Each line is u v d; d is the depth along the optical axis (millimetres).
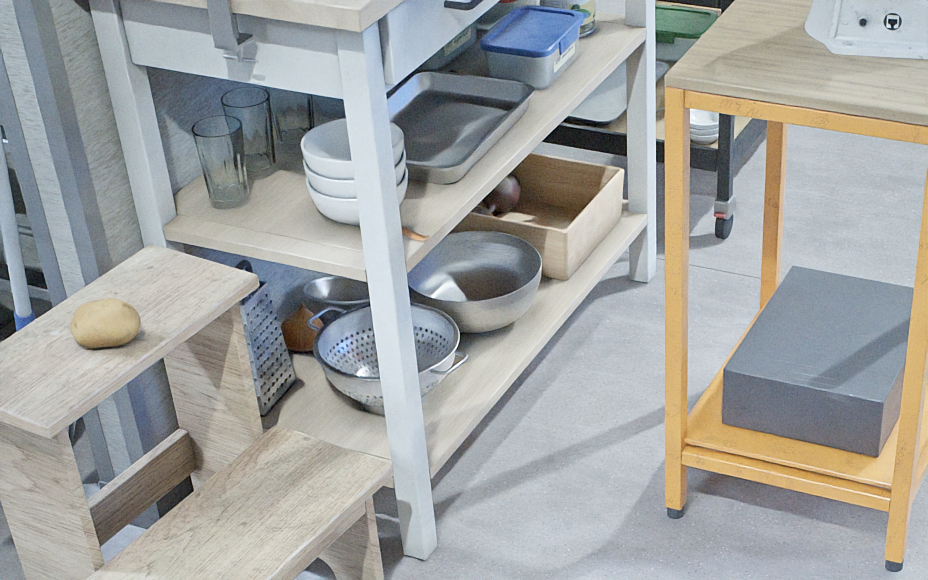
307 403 2631
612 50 2765
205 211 2388
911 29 2163
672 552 2555
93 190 2280
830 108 2086
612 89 3415
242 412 2370
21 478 2139
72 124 2209
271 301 2575
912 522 2589
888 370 2463
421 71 2644
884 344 2517
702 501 2648
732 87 2123
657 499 2656
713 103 2149
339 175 2250
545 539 2590
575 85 2666
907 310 2588
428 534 2538
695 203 3397
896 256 3207
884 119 2066
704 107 2158
